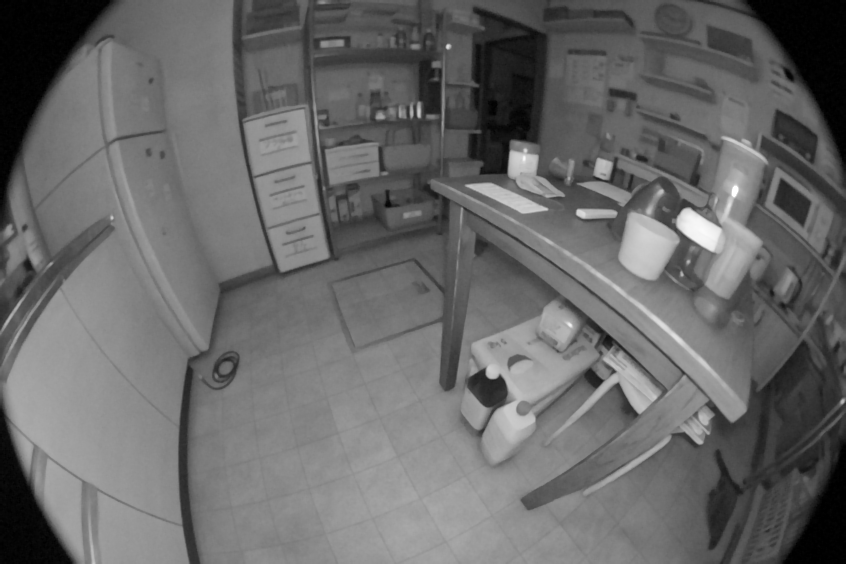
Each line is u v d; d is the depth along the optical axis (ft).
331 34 3.302
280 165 3.608
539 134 7.235
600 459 1.045
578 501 1.895
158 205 2.131
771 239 2.059
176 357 2.473
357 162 4.329
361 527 1.808
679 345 0.555
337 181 4.373
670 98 3.078
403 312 4.053
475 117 5.490
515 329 2.863
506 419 1.858
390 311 4.067
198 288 3.239
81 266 0.886
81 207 0.998
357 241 5.865
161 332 2.247
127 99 0.938
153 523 0.829
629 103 4.055
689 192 3.064
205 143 2.800
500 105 13.154
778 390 1.580
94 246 1.025
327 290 4.464
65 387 0.516
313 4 1.998
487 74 8.020
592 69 4.447
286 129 3.287
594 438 2.415
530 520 1.828
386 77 4.492
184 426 2.191
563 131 6.427
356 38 3.585
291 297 4.314
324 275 4.821
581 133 5.915
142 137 1.498
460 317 2.268
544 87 6.118
